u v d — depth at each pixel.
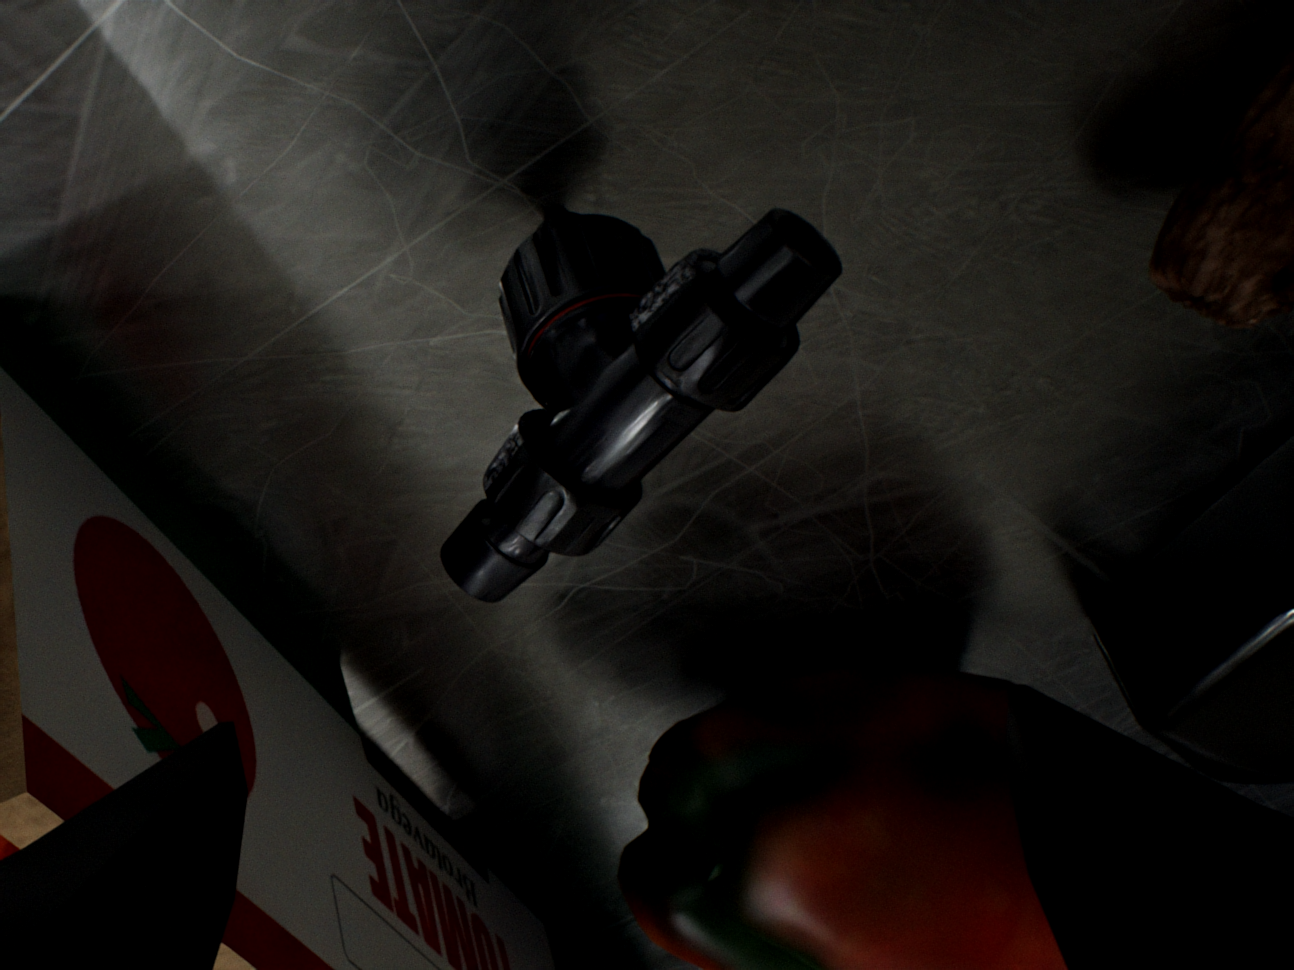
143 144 0.288
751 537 0.377
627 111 0.295
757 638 0.403
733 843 0.371
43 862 0.181
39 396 0.307
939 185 0.314
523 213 0.308
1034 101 0.303
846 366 0.344
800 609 0.397
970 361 0.347
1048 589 0.402
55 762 0.259
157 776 0.202
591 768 0.432
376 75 0.284
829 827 0.364
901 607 0.401
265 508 0.353
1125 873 0.172
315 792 0.347
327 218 0.303
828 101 0.298
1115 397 0.359
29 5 0.268
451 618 0.385
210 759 0.206
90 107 0.282
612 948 0.498
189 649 0.320
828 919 0.368
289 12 0.274
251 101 0.285
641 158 0.302
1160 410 0.364
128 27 0.273
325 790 0.353
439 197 0.303
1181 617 0.386
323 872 0.334
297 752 0.347
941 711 0.381
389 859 0.370
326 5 0.274
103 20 0.271
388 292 0.317
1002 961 0.370
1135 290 0.338
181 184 0.295
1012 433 0.363
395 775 0.424
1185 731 0.390
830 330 0.336
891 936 0.368
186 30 0.274
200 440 0.337
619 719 0.419
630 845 0.396
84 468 0.312
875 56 0.293
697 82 0.292
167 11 0.271
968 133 0.306
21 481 0.287
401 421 0.340
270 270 0.310
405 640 0.388
